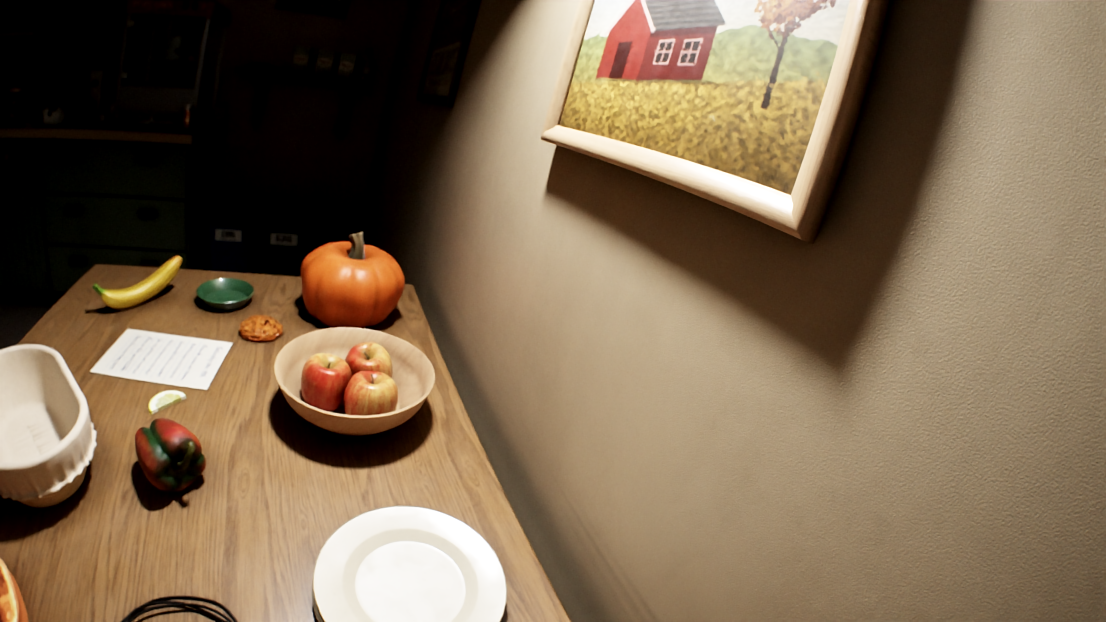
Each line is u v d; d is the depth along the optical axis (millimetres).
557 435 548
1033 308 153
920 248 210
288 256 2117
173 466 379
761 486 296
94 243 1465
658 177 376
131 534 318
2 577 181
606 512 453
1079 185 128
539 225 618
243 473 456
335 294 766
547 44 633
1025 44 141
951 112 187
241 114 2020
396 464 562
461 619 370
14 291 1340
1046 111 138
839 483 244
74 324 537
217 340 663
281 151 2218
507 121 747
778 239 299
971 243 183
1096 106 113
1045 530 132
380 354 645
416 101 1562
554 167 590
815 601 242
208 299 753
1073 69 120
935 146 198
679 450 371
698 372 360
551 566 543
